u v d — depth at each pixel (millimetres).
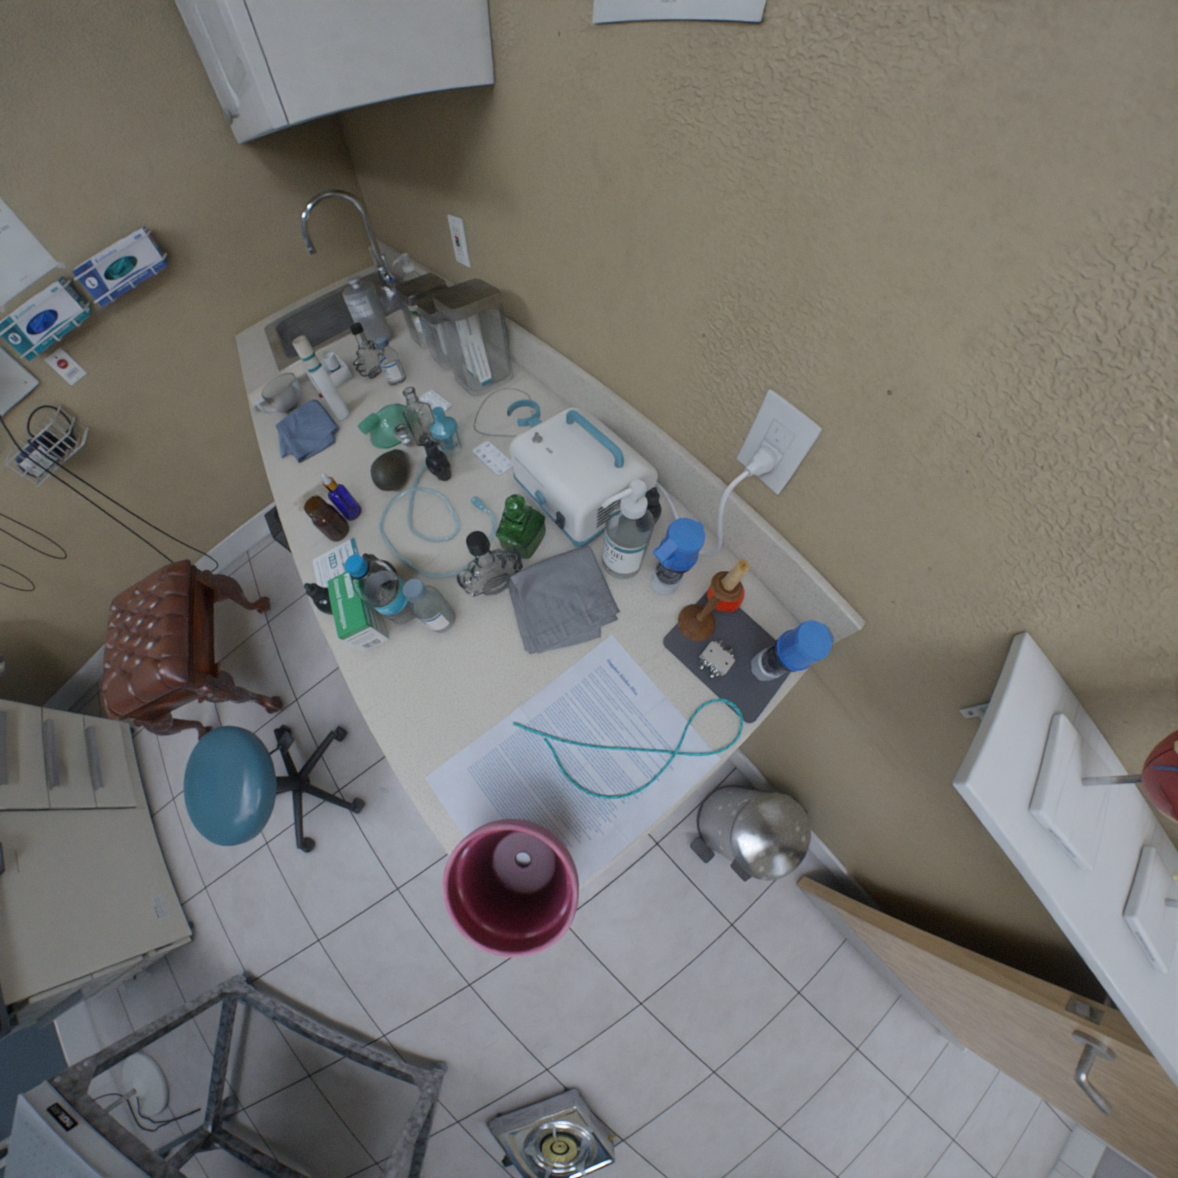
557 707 517
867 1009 867
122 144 373
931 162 146
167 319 765
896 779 583
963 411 242
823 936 1017
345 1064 747
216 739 825
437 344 868
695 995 946
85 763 851
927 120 129
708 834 1095
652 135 278
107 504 945
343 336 903
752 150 230
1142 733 187
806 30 130
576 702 521
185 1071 594
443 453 642
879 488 359
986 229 149
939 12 78
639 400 609
